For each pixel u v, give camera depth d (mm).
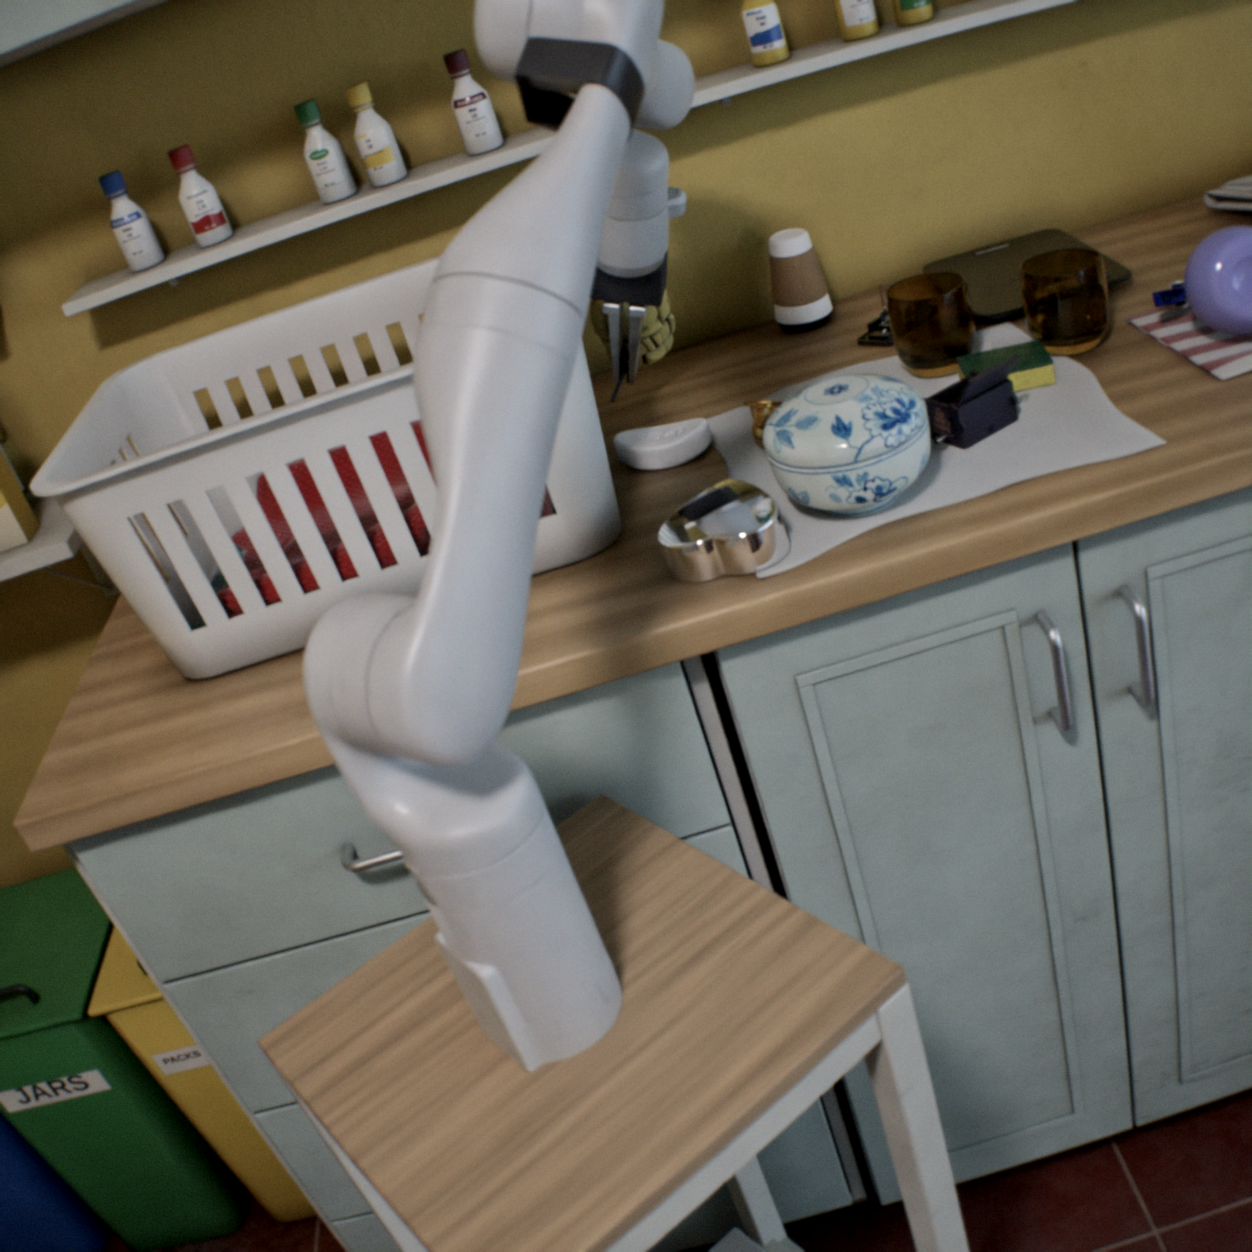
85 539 1080
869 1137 1366
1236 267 1088
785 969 868
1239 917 1267
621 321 1316
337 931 1155
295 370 1516
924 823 1161
